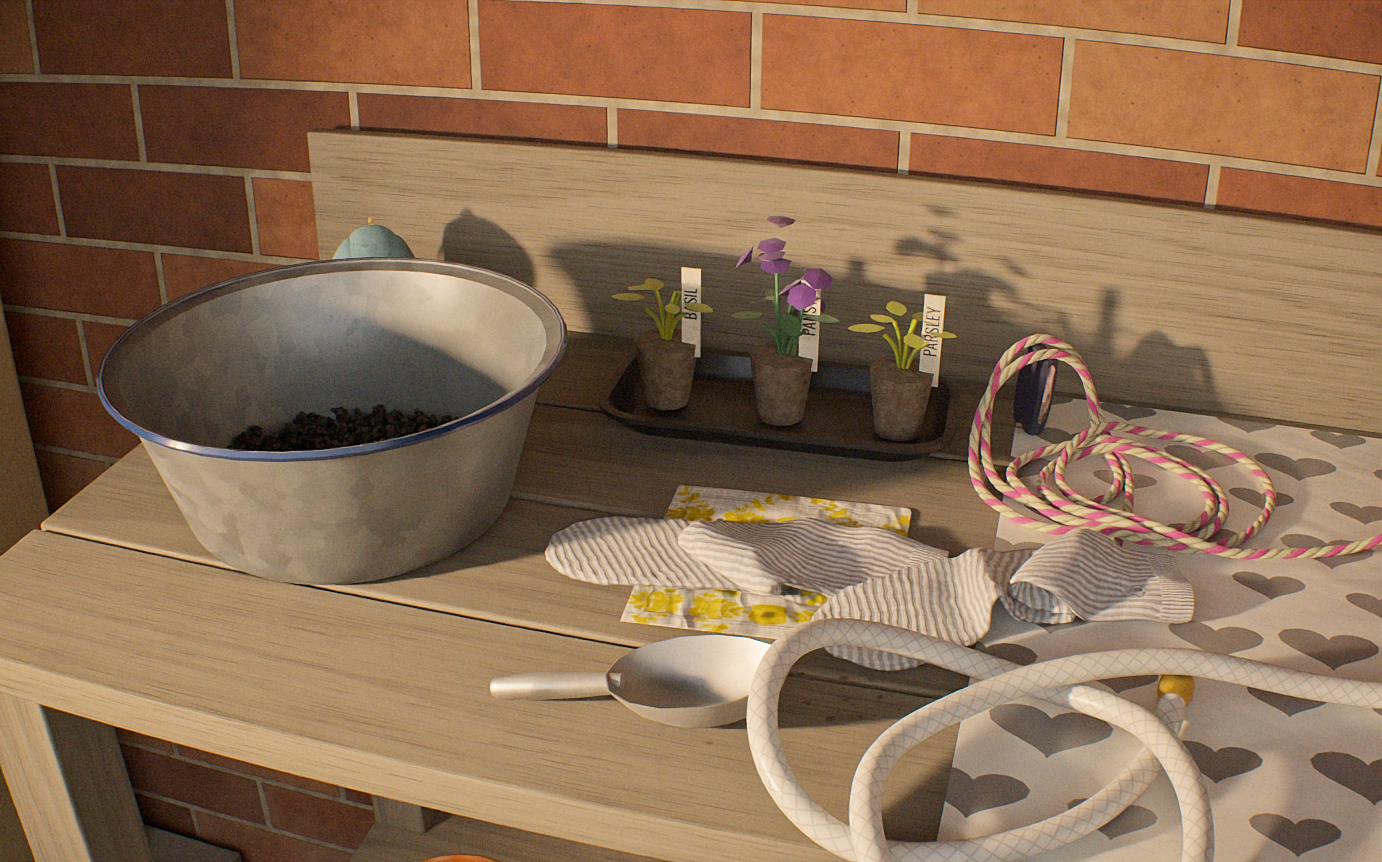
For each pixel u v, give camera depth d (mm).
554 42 1121
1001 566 851
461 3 1127
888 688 768
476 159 1149
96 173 1306
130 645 786
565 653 790
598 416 1052
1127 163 1038
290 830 1669
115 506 927
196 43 1211
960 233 1064
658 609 827
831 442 973
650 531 896
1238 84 987
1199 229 1010
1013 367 980
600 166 1122
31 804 863
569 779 696
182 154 1268
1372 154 979
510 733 727
